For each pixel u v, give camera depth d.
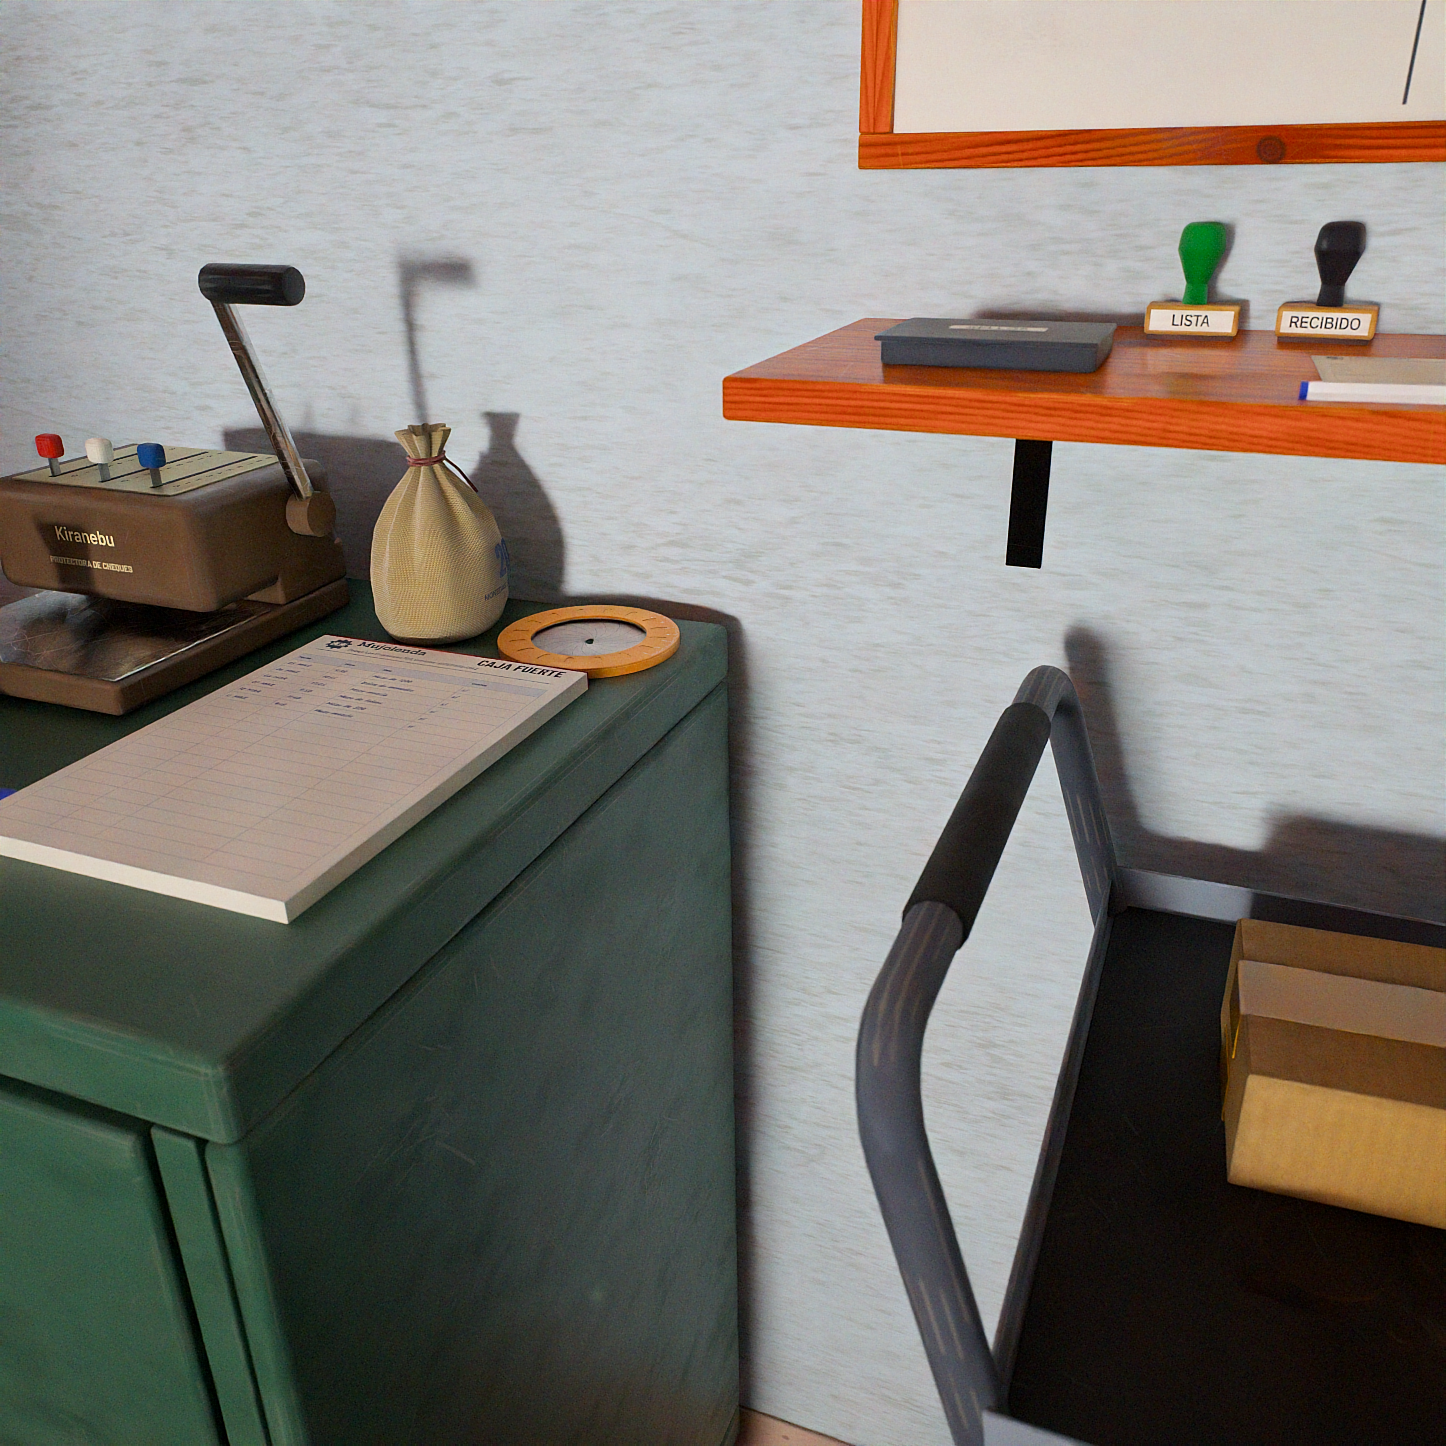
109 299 1.074
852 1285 1.203
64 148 1.031
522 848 0.699
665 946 0.921
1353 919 0.808
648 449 0.941
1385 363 0.632
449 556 0.879
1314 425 0.542
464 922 0.654
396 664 0.847
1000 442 0.842
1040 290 0.796
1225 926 0.833
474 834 0.661
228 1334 0.568
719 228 0.857
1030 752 0.672
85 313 1.090
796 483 0.907
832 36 0.784
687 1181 1.042
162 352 1.076
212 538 0.836
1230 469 0.796
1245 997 0.649
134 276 1.055
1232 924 0.839
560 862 0.745
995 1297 1.141
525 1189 0.764
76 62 0.995
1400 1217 0.604
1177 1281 0.575
